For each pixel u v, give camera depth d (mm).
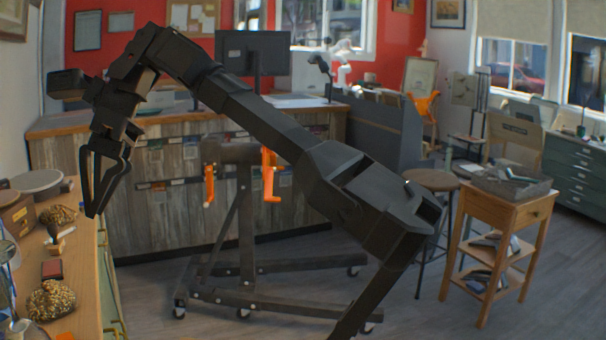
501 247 1676
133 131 468
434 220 366
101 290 920
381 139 2412
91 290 657
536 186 1833
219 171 1765
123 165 378
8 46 1344
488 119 4104
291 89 4159
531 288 2140
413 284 2255
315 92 4288
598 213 2787
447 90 4789
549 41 3647
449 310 1994
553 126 3537
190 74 379
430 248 2669
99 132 355
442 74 5303
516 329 1780
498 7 4262
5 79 1338
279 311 1831
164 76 4000
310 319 1935
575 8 3277
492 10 4359
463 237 2583
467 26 4726
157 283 2139
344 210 326
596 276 2183
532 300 2017
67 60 3420
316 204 335
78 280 680
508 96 4324
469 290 1901
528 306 1964
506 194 1649
